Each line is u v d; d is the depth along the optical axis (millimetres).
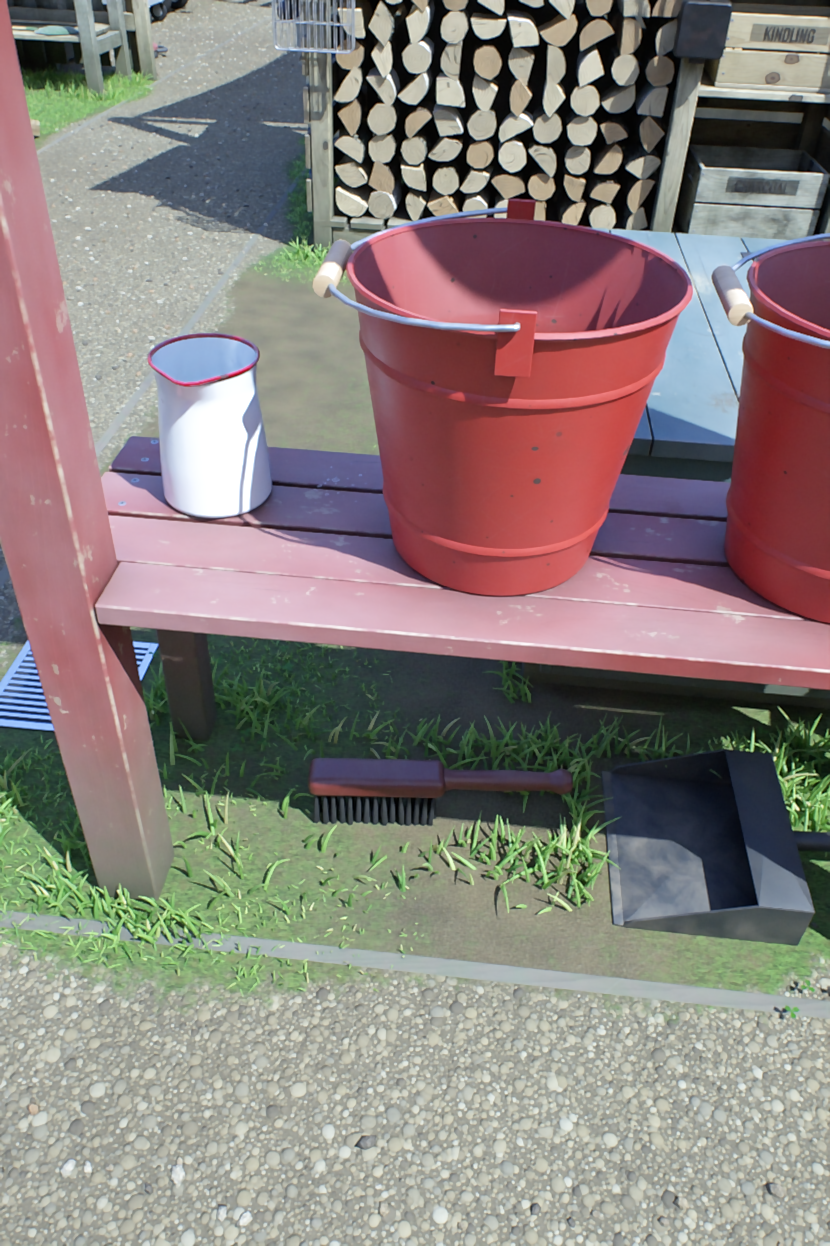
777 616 854
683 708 1395
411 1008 1018
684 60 2523
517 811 1234
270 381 2214
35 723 1324
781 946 1091
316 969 1050
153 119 4303
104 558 853
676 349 1321
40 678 897
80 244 2928
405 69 2750
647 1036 1002
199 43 6022
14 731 1316
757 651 814
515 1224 860
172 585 861
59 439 741
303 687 1404
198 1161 893
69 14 4866
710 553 929
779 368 743
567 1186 886
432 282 888
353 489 1007
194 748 1295
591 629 830
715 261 1624
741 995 1041
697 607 860
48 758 1279
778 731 1340
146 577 869
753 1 2884
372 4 2780
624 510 990
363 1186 880
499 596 864
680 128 2623
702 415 1163
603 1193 882
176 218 3165
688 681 1352
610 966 1064
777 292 853
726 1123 935
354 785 1159
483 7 2657
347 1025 1001
